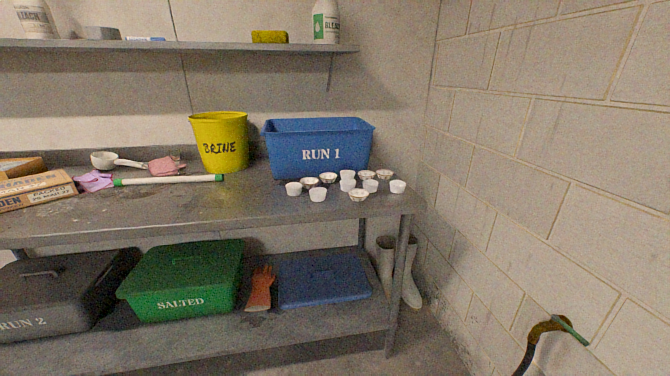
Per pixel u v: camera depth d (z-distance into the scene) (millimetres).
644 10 550
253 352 1316
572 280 732
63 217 799
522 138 856
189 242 1523
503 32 899
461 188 1188
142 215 811
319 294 1296
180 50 996
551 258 788
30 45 865
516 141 881
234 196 936
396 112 1417
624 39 582
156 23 1086
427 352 1317
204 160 1133
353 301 1284
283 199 915
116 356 1034
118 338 1104
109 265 1235
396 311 1141
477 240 1106
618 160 608
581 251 702
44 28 920
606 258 647
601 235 654
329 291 1314
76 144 1217
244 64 1201
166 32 1104
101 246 1442
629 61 578
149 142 1267
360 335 1402
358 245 1674
